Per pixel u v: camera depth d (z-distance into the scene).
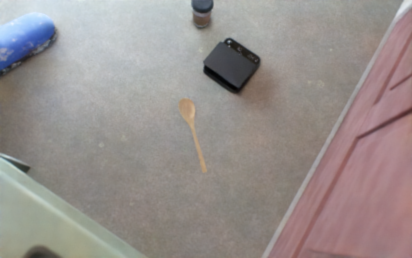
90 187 0.960
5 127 0.995
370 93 0.913
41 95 1.026
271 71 1.077
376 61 1.068
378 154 0.631
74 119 1.010
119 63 1.063
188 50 1.085
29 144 0.985
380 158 0.611
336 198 0.701
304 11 1.140
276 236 0.943
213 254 0.926
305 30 1.121
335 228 0.616
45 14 1.098
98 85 1.041
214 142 1.009
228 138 1.014
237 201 0.966
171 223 0.943
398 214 0.450
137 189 0.964
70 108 1.019
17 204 0.513
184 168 0.985
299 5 1.145
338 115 1.047
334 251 0.564
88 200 0.951
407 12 1.064
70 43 1.075
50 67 1.050
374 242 0.465
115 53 1.072
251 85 1.062
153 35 1.094
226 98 1.047
